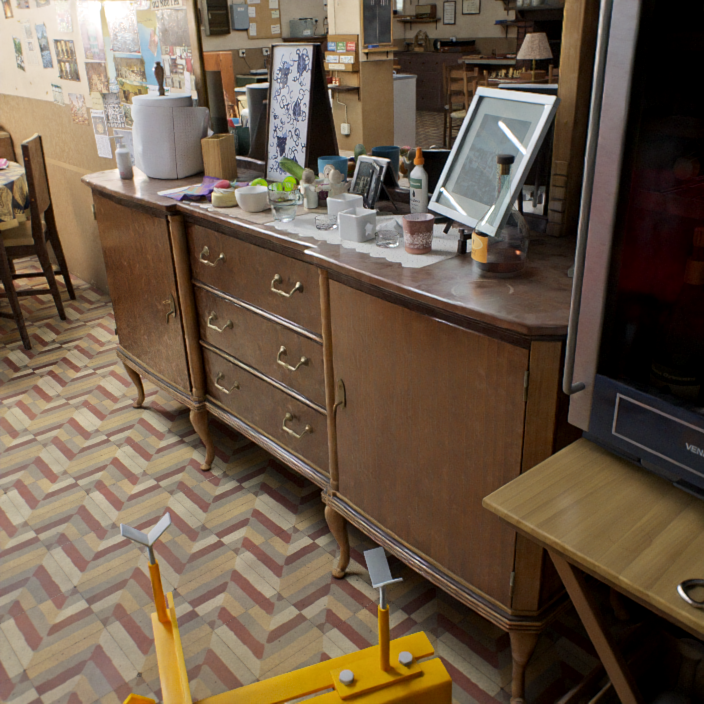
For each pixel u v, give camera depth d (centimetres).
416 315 144.5
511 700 163.0
